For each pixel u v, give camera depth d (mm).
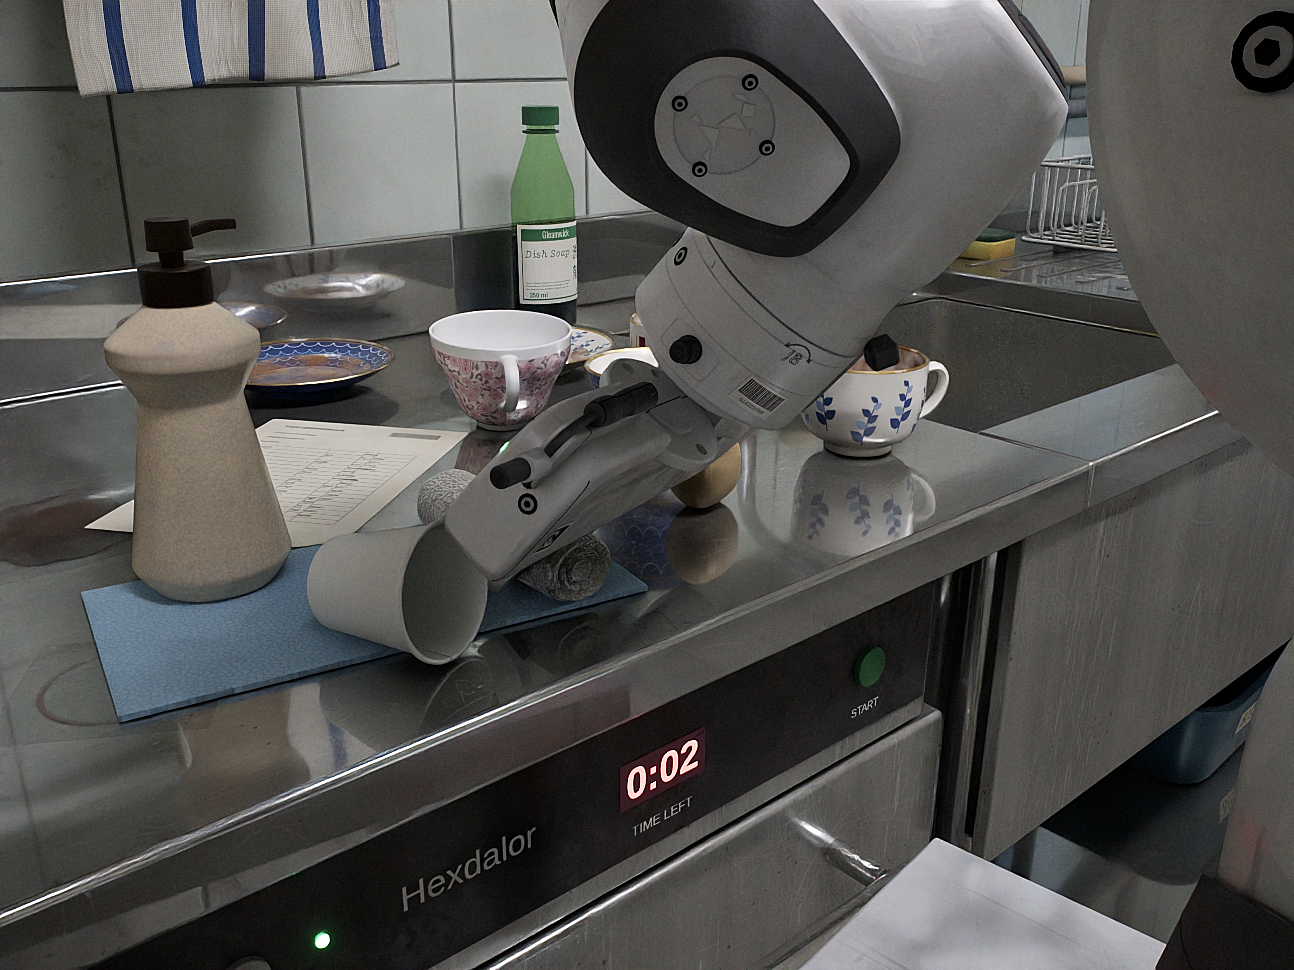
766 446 784
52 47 850
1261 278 94
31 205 869
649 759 608
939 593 868
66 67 859
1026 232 1708
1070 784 901
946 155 407
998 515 693
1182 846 1434
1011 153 411
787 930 745
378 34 862
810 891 750
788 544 629
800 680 679
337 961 507
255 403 876
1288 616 1141
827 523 657
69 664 505
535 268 1070
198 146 936
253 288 972
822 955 453
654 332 471
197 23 784
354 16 853
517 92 1116
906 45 388
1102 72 110
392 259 1050
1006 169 416
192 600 551
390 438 796
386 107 1032
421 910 531
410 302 1073
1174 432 825
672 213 409
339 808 432
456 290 1102
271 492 566
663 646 527
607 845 605
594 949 621
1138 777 1570
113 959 435
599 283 1214
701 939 684
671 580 586
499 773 481
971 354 1413
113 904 382
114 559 608
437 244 1076
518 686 488
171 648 511
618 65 371
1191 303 104
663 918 654
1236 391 106
